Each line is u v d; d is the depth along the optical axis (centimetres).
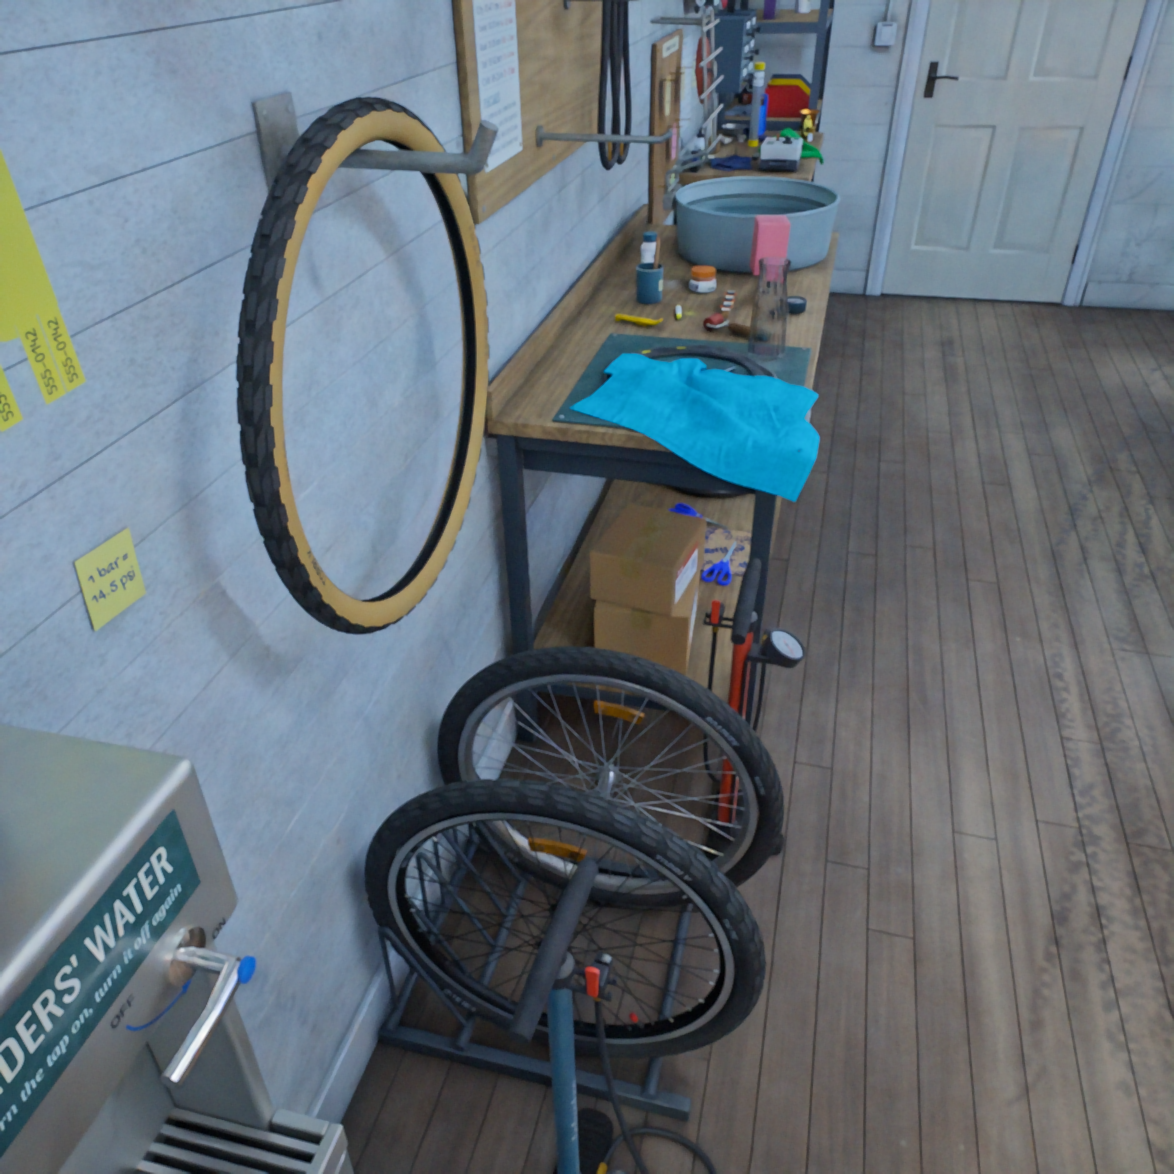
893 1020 179.9
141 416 96.7
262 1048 138.5
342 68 125.0
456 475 158.1
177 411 101.8
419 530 168.3
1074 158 463.1
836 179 492.5
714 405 184.2
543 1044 174.5
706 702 161.1
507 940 194.7
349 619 120.0
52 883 57.8
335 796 150.1
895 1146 162.0
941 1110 166.7
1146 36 430.5
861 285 516.3
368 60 131.1
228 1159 93.1
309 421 127.8
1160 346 448.8
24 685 86.8
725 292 251.9
